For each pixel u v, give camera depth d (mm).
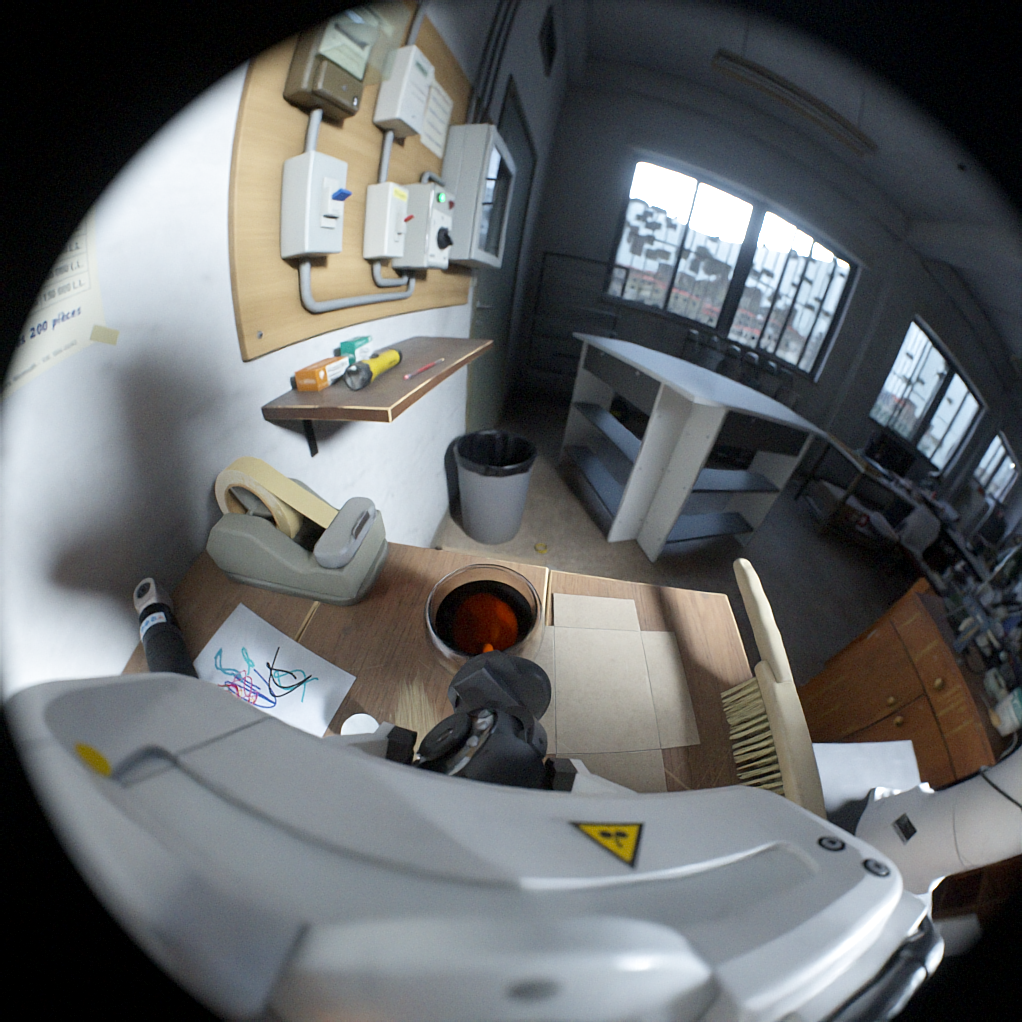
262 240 187
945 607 598
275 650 218
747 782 199
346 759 57
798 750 176
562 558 1574
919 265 1176
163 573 207
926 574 803
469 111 358
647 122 1126
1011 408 1620
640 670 279
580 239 2055
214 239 127
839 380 2573
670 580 1592
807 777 159
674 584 1576
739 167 1253
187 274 122
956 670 418
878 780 245
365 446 695
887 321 1810
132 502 153
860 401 2560
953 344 1589
